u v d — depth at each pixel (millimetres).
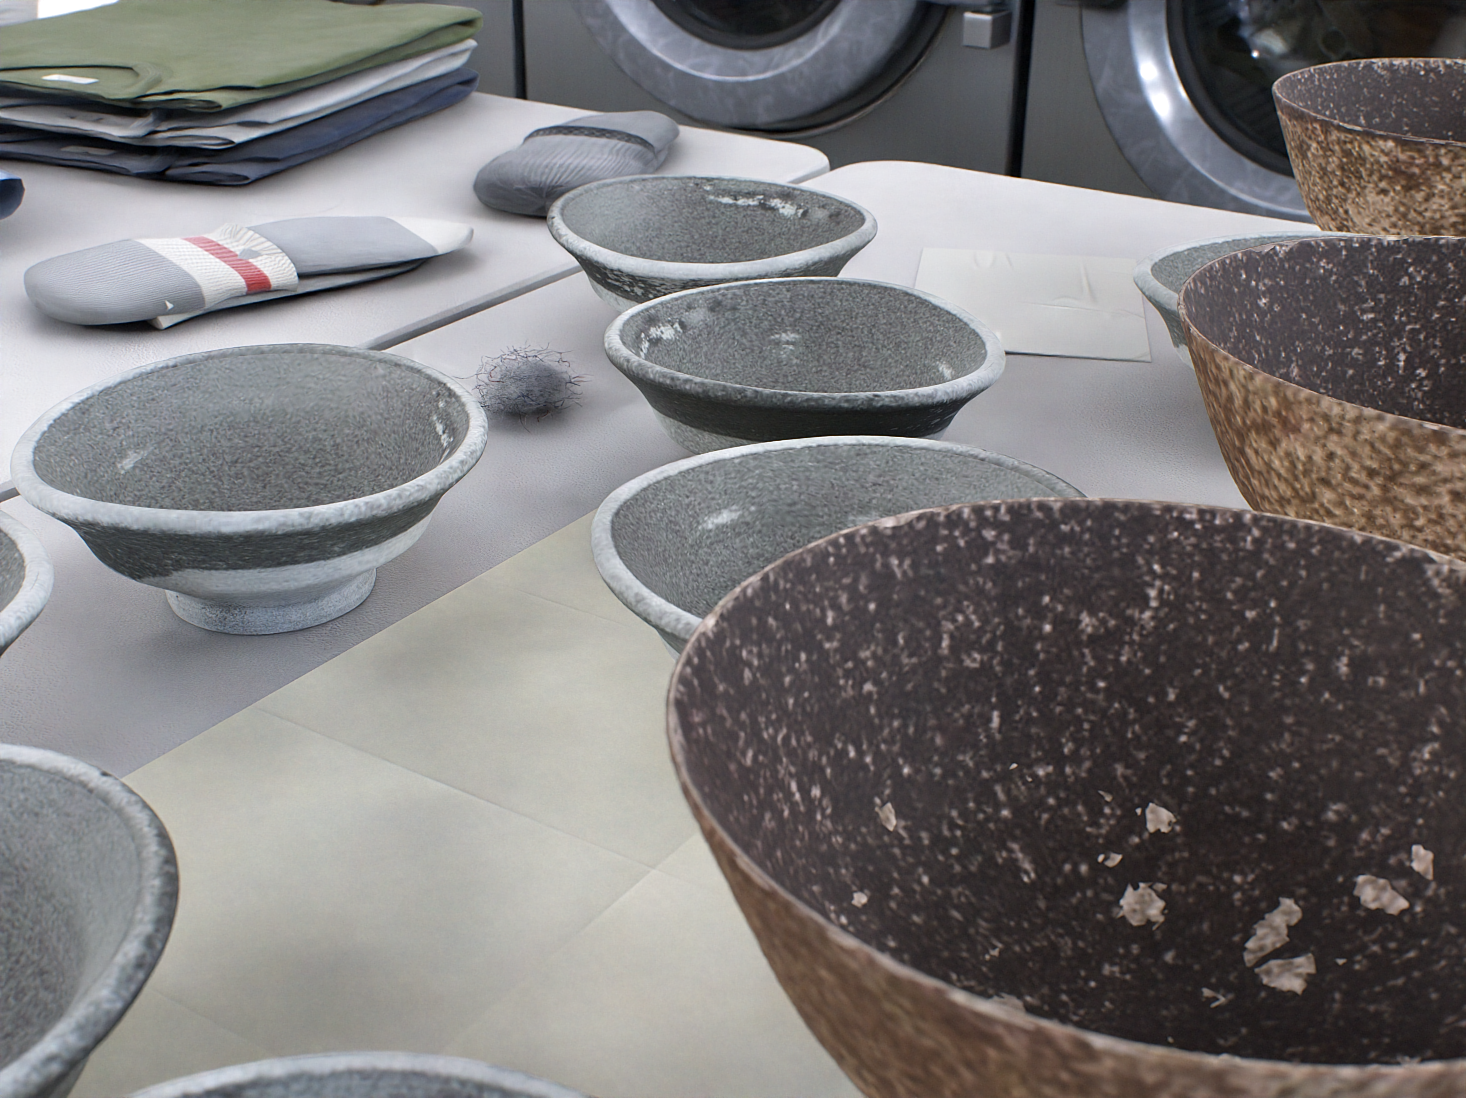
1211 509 434
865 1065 314
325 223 947
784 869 378
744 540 576
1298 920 404
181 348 837
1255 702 430
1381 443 498
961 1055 284
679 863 480
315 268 900
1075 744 437
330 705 550
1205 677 434
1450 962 380
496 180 1034
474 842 487
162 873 368
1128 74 2037
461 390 625
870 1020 296
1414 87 947
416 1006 427
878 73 2251
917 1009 281
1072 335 867
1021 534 435
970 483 572
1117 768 435
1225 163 2034
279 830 491
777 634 400
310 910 460
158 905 359
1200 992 395
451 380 633
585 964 442
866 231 807
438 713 547
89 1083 403
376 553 573
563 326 873
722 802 353
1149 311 904
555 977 437
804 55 2253
